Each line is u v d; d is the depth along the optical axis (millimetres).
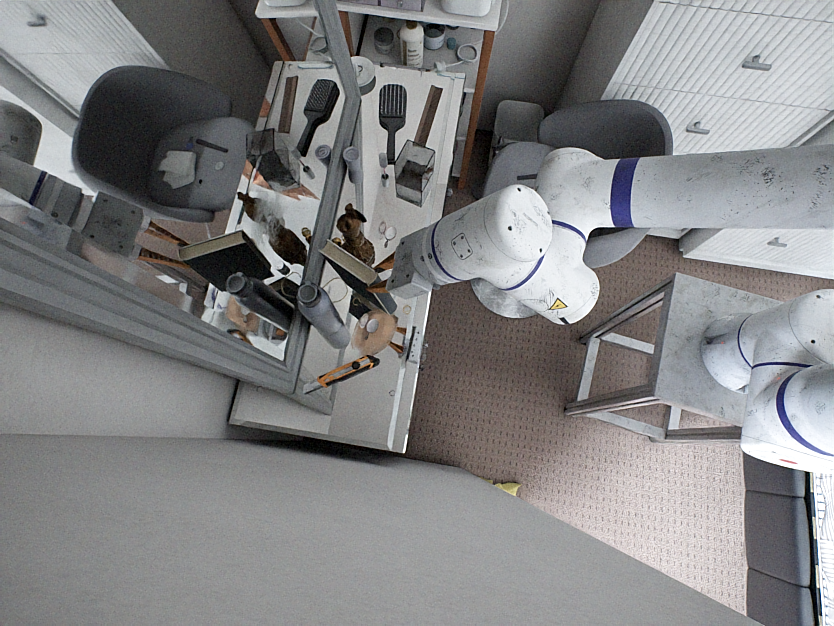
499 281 657
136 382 712
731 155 593
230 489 380
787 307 956
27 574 150
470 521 429
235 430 1133
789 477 1524
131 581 158
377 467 973
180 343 633
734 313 1172
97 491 290
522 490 1786
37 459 370
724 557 1727
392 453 1821
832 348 895
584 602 227
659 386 1158
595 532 1748
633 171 648
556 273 659
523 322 1960
